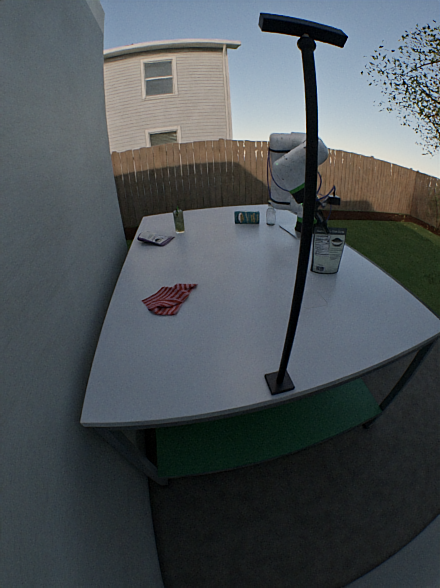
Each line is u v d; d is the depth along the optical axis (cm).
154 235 139.2
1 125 25.7
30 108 34.7
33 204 45.6
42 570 10.5
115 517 48.0
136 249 132.4
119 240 145.4
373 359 55.4
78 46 48.2
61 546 20.1
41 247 50.5
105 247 112.4
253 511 79.5
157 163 440.5
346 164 506.2
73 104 61.6
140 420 46.8
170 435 98.0
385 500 65.6
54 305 55.3
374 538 49.1
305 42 15.5
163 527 72.8
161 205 494.9
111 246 124.3
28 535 14.9
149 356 63.6
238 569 52.6
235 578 48.2
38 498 24.0
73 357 61.4
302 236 32.7
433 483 59.0
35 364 41.2
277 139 101.4
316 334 66.6
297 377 54.6
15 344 35.4
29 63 25.1
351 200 570.4
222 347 65.4
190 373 58.2
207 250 123.0
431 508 46.3
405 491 64.5
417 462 75.8
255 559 56.6
